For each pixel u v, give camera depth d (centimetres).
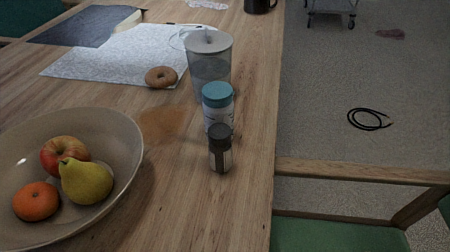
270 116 60.0
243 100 64.5
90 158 47.4
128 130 47.7
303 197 128.4
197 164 50.0
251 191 45.5
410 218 69.6
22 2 126.2
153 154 52.0
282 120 169.9
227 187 46.2
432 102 181.8
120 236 40.0
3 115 61.2
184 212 42.8
